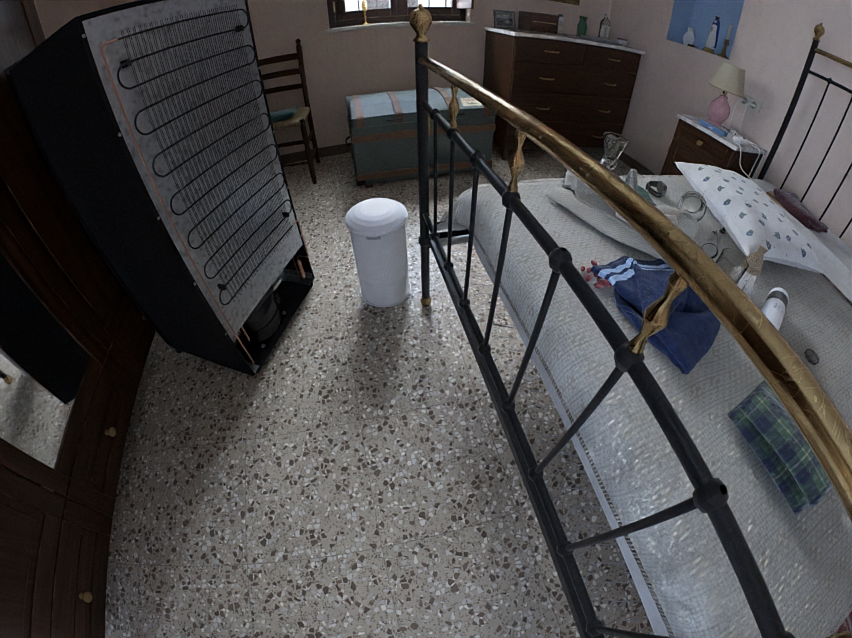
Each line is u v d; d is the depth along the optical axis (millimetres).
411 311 1405
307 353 1264
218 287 900
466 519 864
